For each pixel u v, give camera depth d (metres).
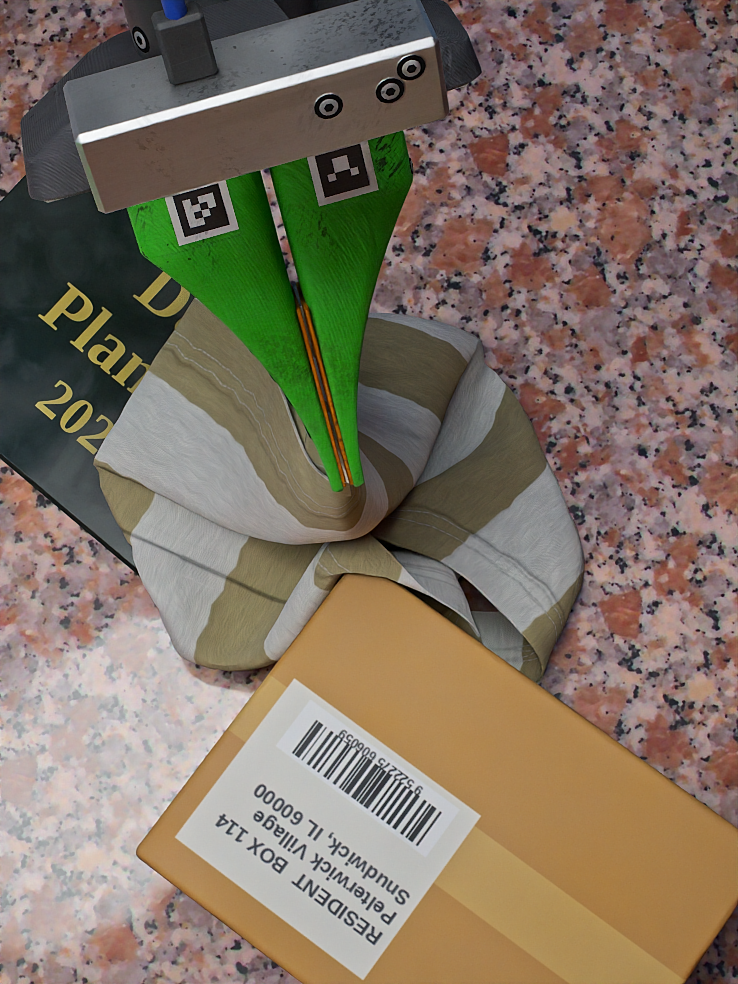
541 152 0.837
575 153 0.836
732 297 0.820
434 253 0.824
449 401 0.776
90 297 0.796
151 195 0.455
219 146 0.449
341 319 0.565
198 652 0.750
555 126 0.840
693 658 0.780
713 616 0.784
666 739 0.771
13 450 0.779
